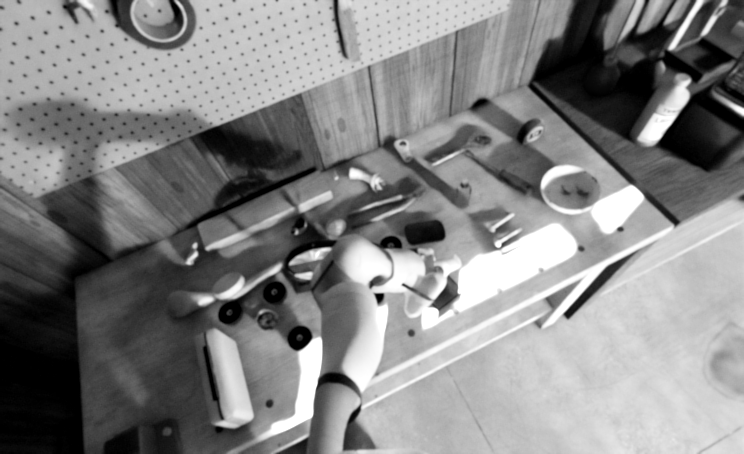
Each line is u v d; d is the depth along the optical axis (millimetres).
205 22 745
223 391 816
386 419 1658
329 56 909
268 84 899
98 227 1039
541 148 1182
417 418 1647
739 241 1874
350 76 1006
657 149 1134
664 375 1626
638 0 1243
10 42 645
